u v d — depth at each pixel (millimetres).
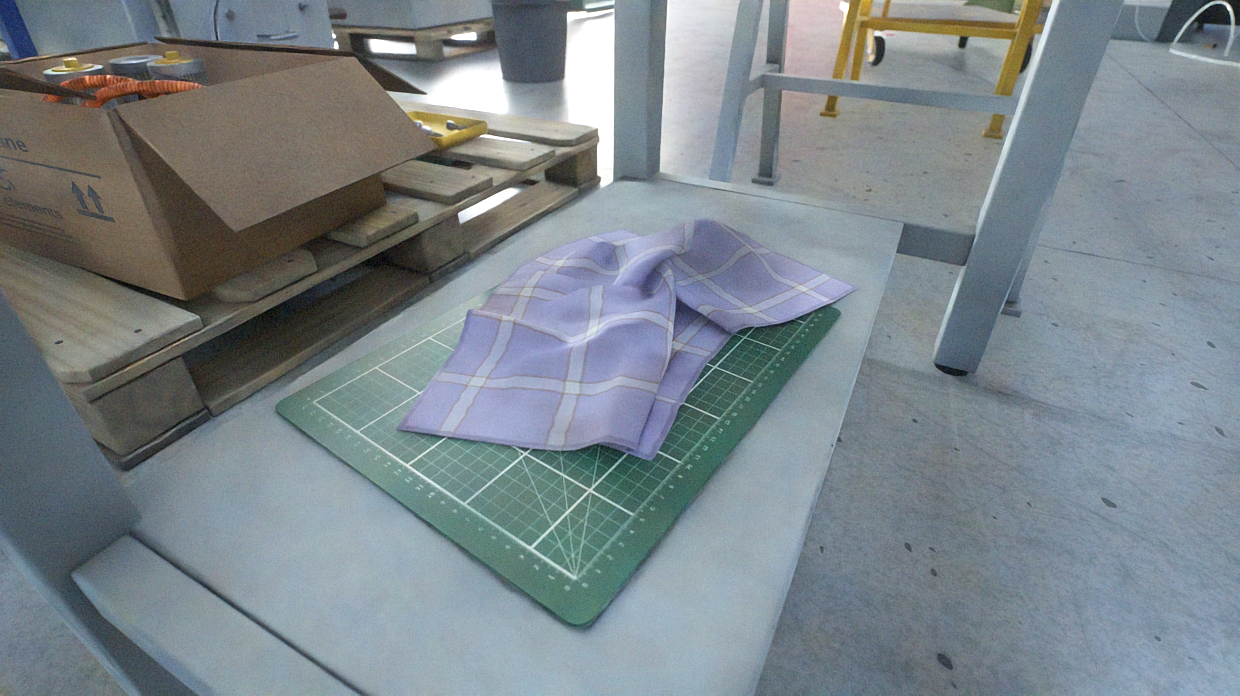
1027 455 630
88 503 302
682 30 3710
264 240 719
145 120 556
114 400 574
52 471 284
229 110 619
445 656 268
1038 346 804
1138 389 726
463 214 1178
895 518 561
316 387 425
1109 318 866
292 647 275
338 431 387
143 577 298
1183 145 1664
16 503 274
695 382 433
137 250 638
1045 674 438
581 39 3326
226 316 655
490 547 314
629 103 768
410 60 2691
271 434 387
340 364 452
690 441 381
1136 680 433
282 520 330
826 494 585
